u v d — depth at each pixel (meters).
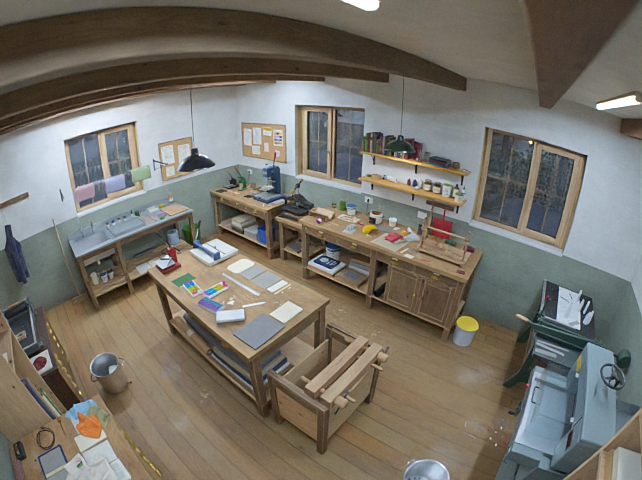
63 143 3.066
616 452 0.638
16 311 2.026
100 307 3.646
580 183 2.442
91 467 1.044
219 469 1.968
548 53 0.393
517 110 2.545
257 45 0.890
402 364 3.056
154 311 3.696
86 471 0.999
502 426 2.214
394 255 3.316
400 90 3.305
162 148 4.369
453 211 3.440
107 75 1.209
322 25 1.075
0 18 0.261
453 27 0.864
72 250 3.613
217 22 0.746
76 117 3.092
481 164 3.153
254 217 5.374
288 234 5.256
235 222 5.255
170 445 2.094
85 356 2.821
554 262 2.796
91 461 1.100
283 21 0.924
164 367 2.896
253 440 2.260
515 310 3.291
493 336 3.323
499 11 0.564
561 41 0.294
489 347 3.168
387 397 2.688
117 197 4.146
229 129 5.262
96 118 3.346
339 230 3.790
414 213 3.807
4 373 1.006
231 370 2.627
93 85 1.169
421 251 3.346
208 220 5.551
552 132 2.377
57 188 3.190
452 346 3.242
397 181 3.800
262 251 5.172
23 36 0.344
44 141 2.815
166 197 4.723
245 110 5.063
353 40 1.243
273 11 0.836
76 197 3.239
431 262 3.139
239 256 3.255
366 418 2.487
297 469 2.033
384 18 0.896
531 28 0.293
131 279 3.936
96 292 3.596
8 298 2.797
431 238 3.632
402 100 3.342
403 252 3.324
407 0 0.656
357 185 4.381
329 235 3.877
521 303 3.212
